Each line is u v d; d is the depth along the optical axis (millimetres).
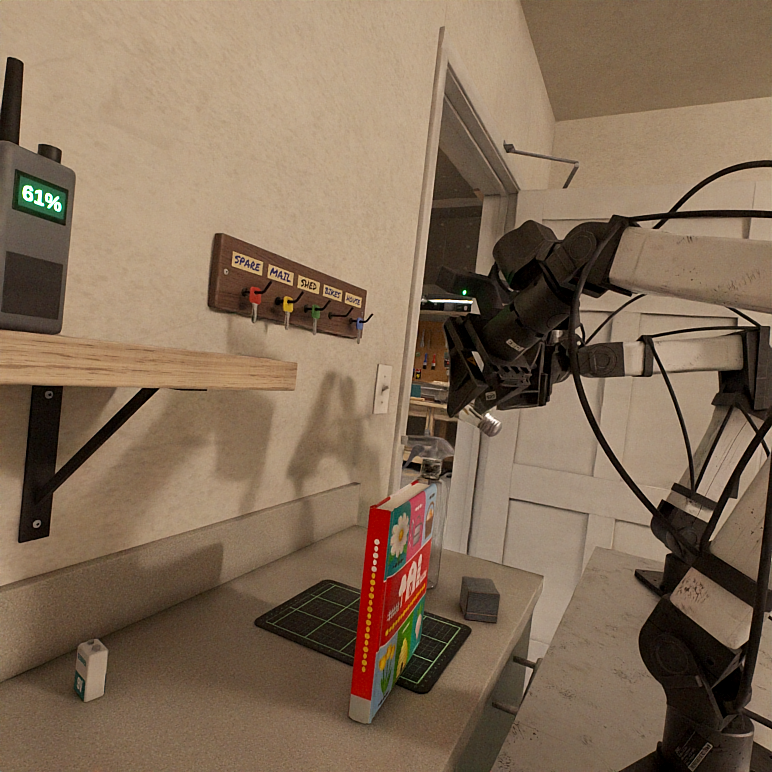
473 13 1426
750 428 806
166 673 527
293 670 556
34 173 365
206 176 660
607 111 2450
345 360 1020
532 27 1935
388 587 491
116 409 583
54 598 522
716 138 2282
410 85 1137
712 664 407
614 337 1908
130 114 558
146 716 463
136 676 517
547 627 1997
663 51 1987
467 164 1876
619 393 1897
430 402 6446
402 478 5998
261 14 714
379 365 1143
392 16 1034
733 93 2202
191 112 628
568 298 560
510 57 1782
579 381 398
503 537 2059
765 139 2201
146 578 622
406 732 480
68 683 496
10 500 493
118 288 568
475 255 6896
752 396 789
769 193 1723
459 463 2191
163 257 616
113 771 400
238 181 710
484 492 2094
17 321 365
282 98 771
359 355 1068
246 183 724
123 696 486
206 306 684
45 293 381
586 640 673
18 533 503
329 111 880
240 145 706
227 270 687
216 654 570
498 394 672
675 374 1837
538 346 760
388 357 1191
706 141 2299
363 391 1101
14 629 490
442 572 882
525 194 2050
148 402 620
